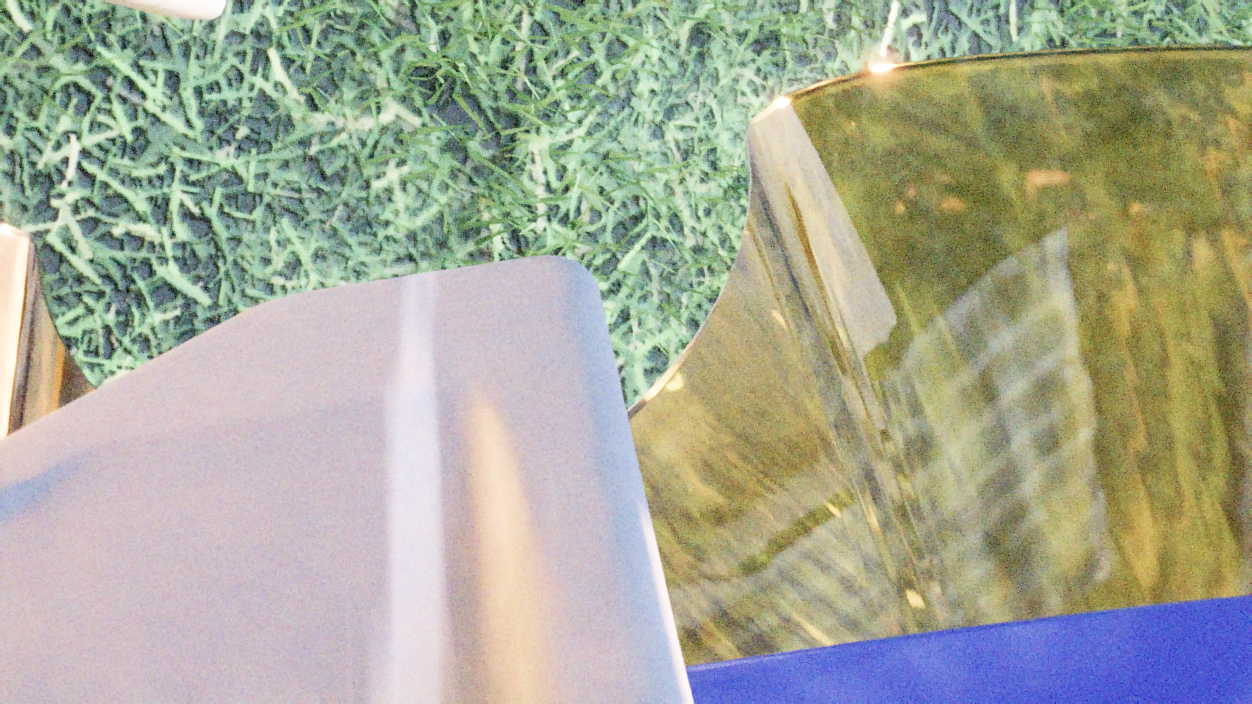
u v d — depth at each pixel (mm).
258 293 972
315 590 62
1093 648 66
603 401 68
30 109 893
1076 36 1291
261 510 66
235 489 67
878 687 65
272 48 958
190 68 935
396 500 65
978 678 65
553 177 1065
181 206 942
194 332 955
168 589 63
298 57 962
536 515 61
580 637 55
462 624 59
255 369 74
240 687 58
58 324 915
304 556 63
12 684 60
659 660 53
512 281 78
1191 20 1357
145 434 70
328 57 977
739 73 1130
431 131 994
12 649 61
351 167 993
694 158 1120
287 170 972
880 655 66
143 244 934
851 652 66
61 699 59
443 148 1022
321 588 62
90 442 70
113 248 925
